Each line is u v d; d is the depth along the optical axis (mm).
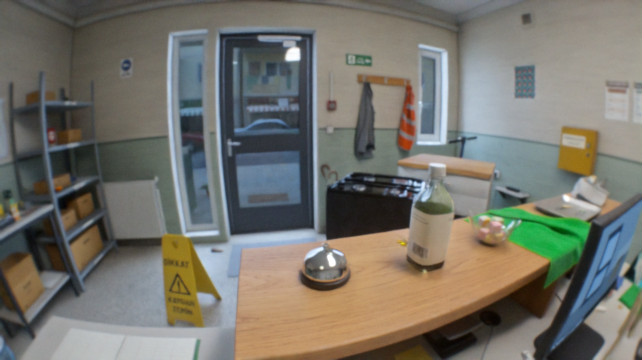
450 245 496
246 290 364
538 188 1895
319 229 2806
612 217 238
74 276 1360
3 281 583
